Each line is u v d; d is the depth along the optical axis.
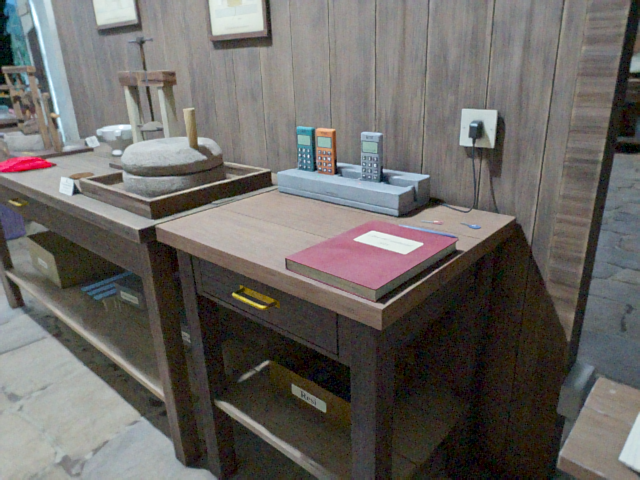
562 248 1.070
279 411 1.242
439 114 1.177
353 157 1.398
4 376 1.928
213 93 1.750
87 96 2.449
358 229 1.001
